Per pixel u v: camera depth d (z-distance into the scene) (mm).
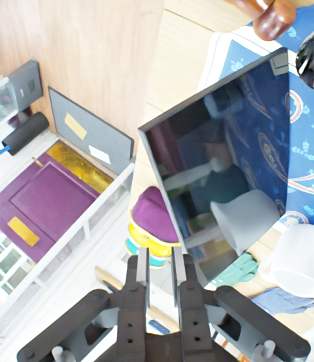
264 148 313
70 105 2153
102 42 1495
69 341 116
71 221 2320
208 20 296
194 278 160
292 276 443
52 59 1873
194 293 142
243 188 324
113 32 1399
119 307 140
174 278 155
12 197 2332
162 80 403
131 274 165
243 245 393
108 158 2380
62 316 125
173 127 224
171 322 1673
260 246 548
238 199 328
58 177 2505
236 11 269
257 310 127
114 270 1809
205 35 312
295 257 380
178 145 236
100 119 2050
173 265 166
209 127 247
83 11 1398
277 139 322
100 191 2500
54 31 1647
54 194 2415
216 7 279
